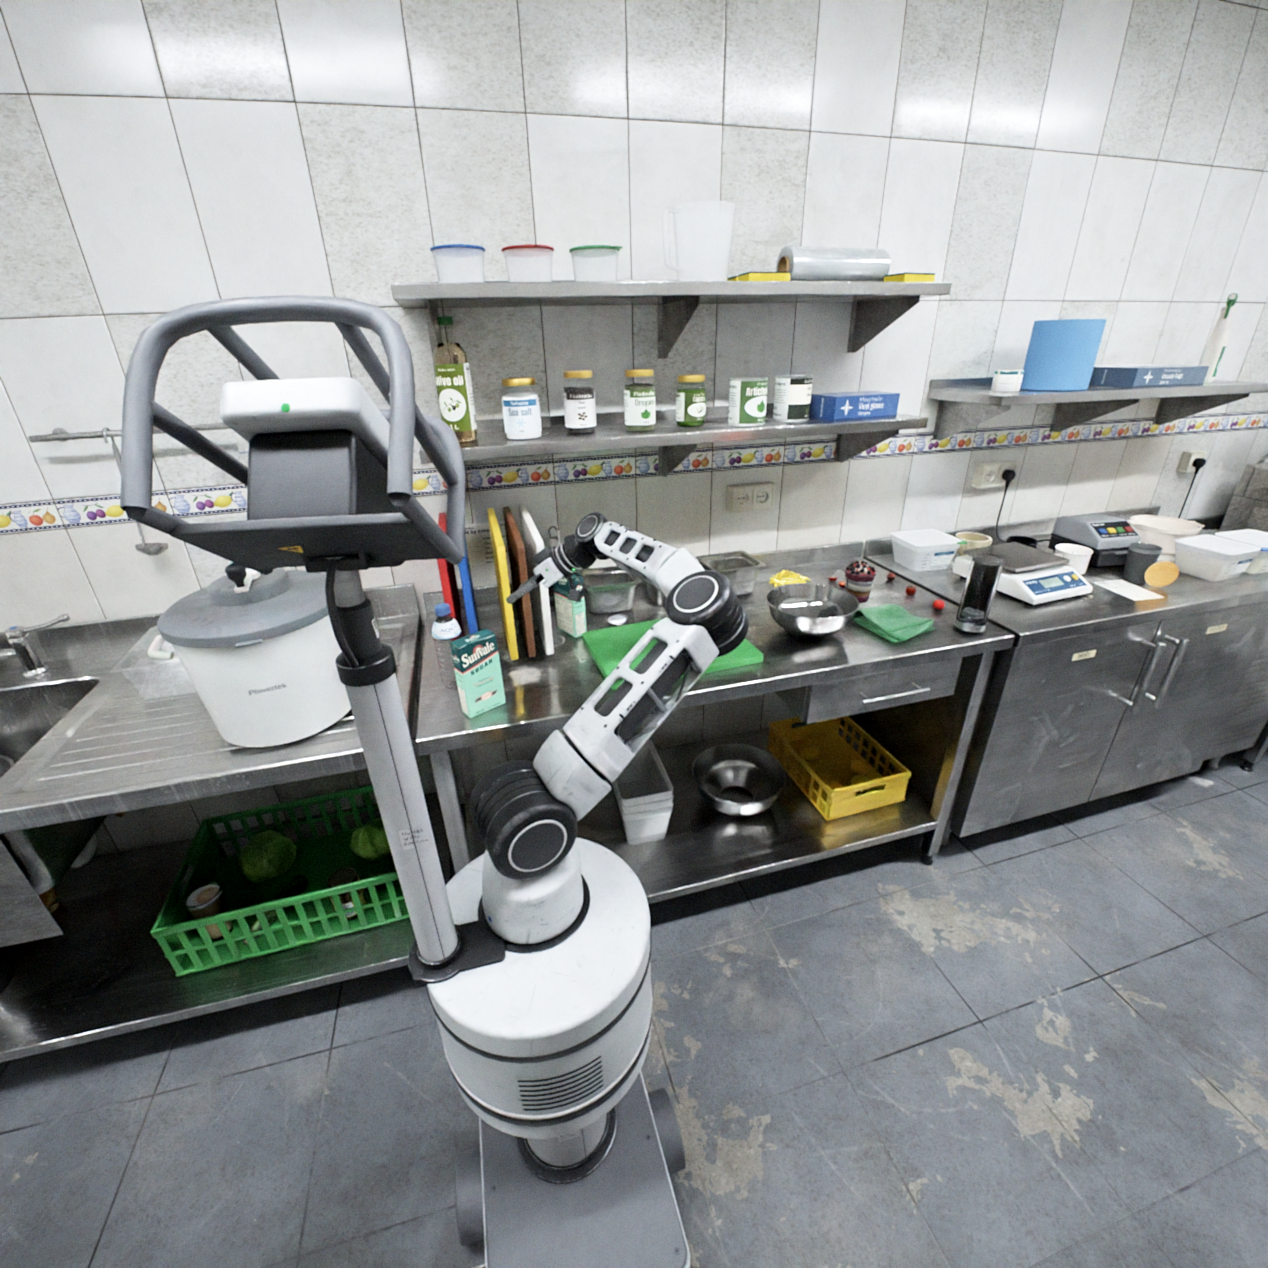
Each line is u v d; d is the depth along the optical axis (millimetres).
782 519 2038
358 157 1343
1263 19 1754
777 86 1502
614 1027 796
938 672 1570
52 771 1161
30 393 1358
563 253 1534
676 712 2266
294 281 1407
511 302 1409
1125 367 1885
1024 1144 1268
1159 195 1909
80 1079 1431
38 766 1172
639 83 1424
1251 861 1929
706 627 858
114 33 1156
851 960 1674
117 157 1234
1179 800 2197
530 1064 755
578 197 1491
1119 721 1874
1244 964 1611
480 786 827
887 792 1914
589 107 1418
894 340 1876
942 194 1725
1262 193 2008
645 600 1847
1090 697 1779
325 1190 1231
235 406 479
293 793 1975
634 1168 1068
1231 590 1794
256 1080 1427
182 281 1351
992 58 1605
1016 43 1605
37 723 1506
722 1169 1250
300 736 1214
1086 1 1606
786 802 1980
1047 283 1934
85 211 1255
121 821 1854
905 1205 1184
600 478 1809
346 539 516
